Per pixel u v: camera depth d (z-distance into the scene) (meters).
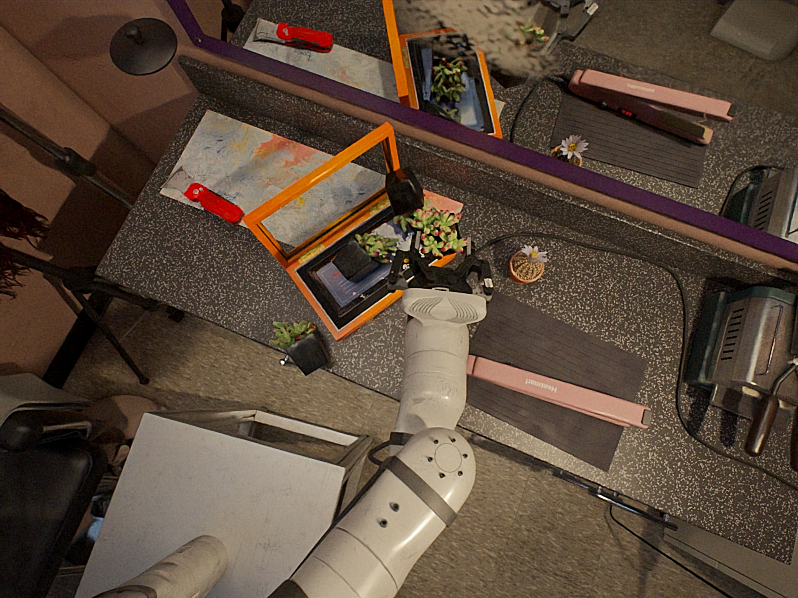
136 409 1.569
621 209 0.742
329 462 0.876
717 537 1.192
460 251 0.603
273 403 1.587
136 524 0.847
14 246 1.248
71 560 1.467
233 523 0.846
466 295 0.460
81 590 0.823
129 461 0.873
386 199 0.821
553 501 1.506
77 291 1.138
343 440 1.424
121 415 1.561
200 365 1.620
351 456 1.015
